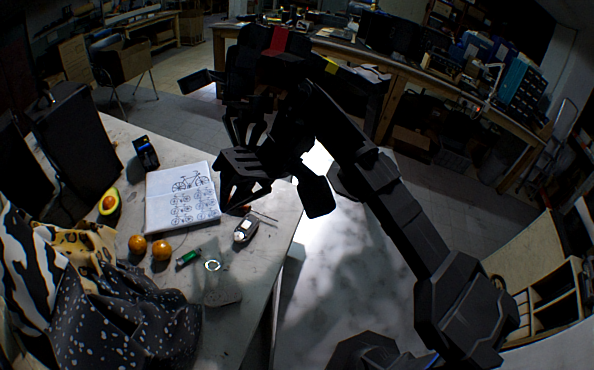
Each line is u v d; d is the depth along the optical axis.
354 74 0.446
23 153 0.264
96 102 2.107
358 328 0.465
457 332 0.124
